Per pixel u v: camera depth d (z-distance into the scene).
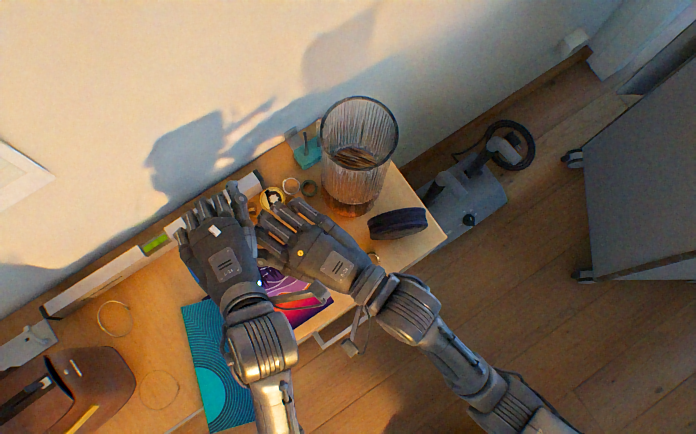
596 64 1.965
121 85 0.604
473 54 1.264
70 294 0.911
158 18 0.548
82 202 0.773
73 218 0.797
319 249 0.835
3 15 0.440
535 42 1.503
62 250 0.865
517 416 0.992
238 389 0.922
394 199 1.004
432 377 1.788
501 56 1.420
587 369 1.803
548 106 1.969
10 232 0.727
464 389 0.965
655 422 1.777
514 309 1.834
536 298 1.842
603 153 1.705
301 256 0.833
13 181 0.617
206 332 0.938
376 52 0.933
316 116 1.018
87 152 0.675
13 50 0.476
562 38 1.652
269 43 0.709
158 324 0.954
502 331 1.820
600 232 1.725
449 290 1.841
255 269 0.794
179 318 0.957
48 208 0.732
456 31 1.073
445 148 1.923
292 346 0.710
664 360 1.813
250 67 0.732
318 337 1.053
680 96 1.335
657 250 1.429
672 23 2.040
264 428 0.793
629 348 1.818
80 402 0.746
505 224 1.887
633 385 1.797
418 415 1.765
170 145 0.783
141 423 0.924
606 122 1.963
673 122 1.362
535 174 1.922
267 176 1.007
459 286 1.844
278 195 0.999
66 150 0.646
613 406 1.783
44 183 0.657
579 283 1.855
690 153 1.299
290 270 0.863
